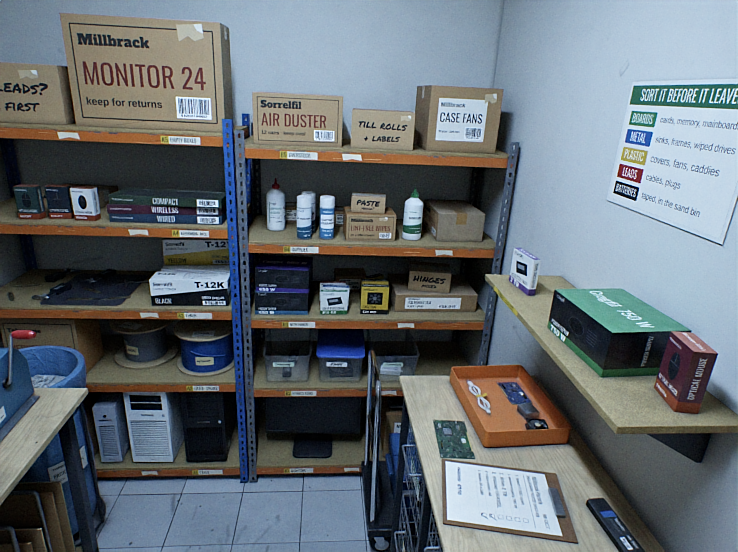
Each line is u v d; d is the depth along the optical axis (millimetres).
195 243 2287
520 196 2031
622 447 1316
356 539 2217
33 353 2102
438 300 2327
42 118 1914
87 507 1856
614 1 1391
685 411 947
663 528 1154
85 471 2105
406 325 2262
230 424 2604
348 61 2301
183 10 2176
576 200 1580
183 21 1812
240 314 2183
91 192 1985
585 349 1111
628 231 1308
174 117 1927
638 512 1246
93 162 2371
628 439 1291
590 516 1214
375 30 2264
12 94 1871
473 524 1169
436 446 1429
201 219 2051
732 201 972
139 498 2376
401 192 2541
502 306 2210
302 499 2421
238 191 1985
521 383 1764
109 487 2431
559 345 1187
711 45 1037
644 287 1239
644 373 1070
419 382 1743
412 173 2510
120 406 2422
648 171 1225
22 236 2440
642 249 1249
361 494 2468
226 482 2498
